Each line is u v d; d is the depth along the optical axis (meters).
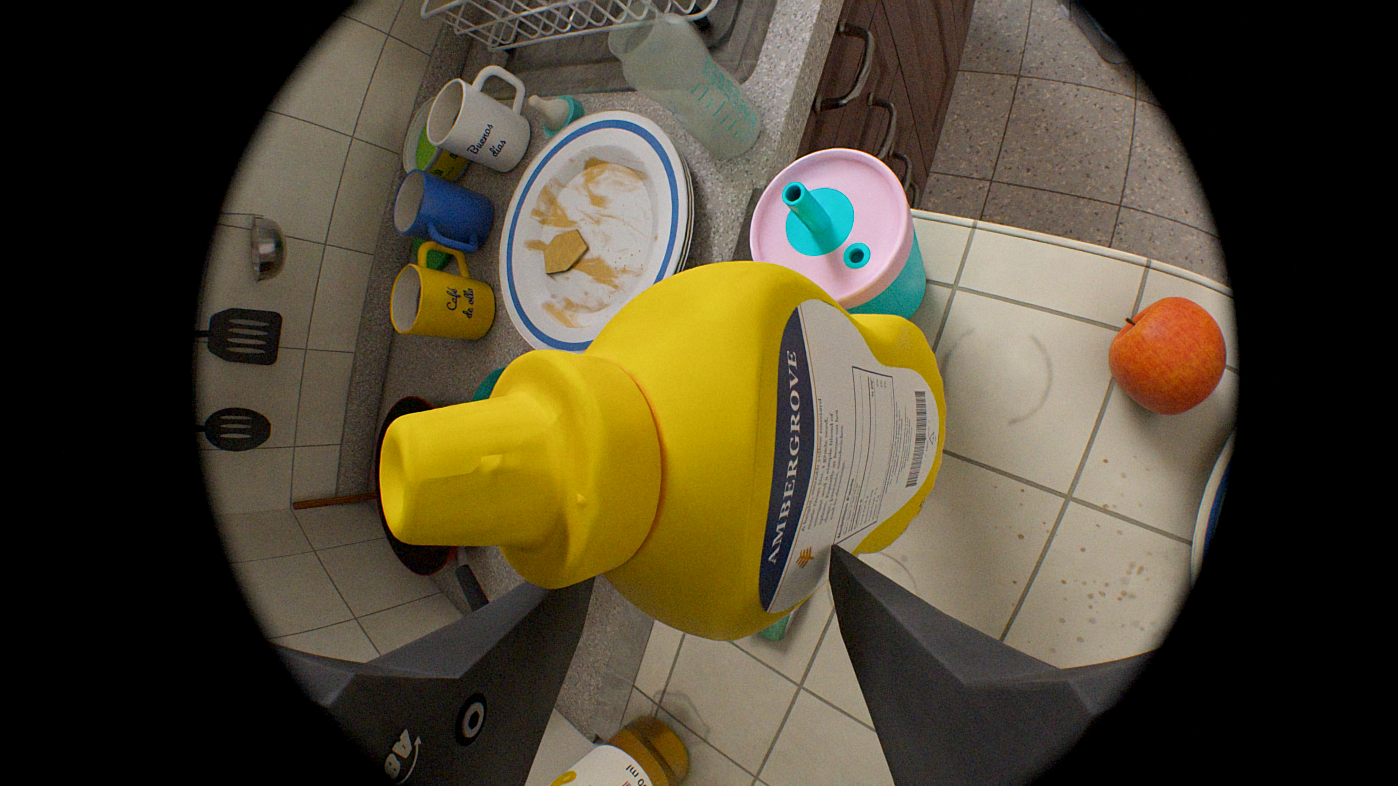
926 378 0.170
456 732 0.058
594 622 0.452
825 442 0.104
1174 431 0.233
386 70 0.565
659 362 0.079
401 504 0.059
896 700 0.078
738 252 0.385
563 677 0.094
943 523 0.299
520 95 0.506
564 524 0.065
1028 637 0.267
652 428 0.071
